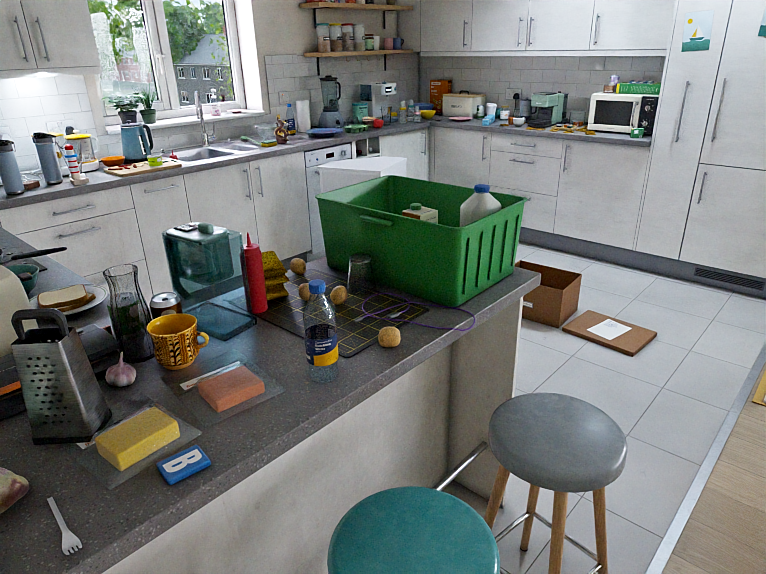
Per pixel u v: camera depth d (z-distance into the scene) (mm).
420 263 1404
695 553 1770
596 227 3992
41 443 944
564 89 4402
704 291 3574
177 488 845
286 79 4182
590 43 3868
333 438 1515
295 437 977
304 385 1093
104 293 1480
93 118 3257
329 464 1531
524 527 1731
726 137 3277
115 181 2841
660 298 3493
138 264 3069
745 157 3245
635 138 3647
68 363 899
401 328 1301
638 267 3939
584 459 1253
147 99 3517
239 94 4156
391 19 4848
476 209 1456
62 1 2721
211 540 1271
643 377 2689
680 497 1986
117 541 759
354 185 1697
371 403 1606
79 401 921
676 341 2999
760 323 3164
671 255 3702
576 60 4269
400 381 1691
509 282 1534
